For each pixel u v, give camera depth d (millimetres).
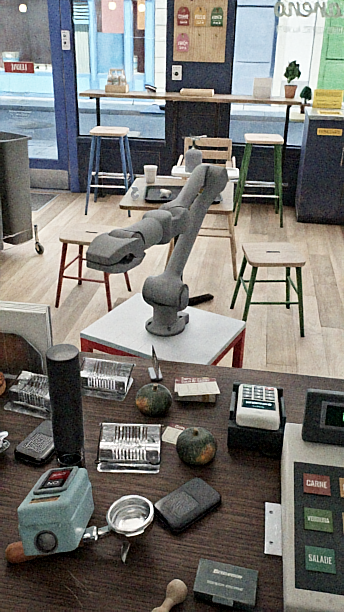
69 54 5295
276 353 3061
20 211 4066
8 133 4066
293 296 3715
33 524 758
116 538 799
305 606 716
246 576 774
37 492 795
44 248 4411
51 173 5850
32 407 1114
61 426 867
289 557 763
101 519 878
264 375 1250
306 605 717
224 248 4491
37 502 768
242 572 779
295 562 756
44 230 4792
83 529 803
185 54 5117
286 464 881
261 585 780
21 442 1013
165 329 1457
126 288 3774
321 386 1216
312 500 827
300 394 1188
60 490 792
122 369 1198
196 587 757
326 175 4851
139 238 1223
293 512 814
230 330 1492
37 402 1118
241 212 5368
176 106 5255
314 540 780
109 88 5106
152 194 3122
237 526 871
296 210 5328
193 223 1484
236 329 1497
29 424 1082
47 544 757
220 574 776
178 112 5364
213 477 965
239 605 744
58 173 5838
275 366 2945
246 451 1025
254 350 3085
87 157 5716
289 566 754
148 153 5592
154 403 1086
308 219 5102
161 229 1295
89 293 3693
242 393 1098
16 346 1191
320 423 901
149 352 1383
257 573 778
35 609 742
